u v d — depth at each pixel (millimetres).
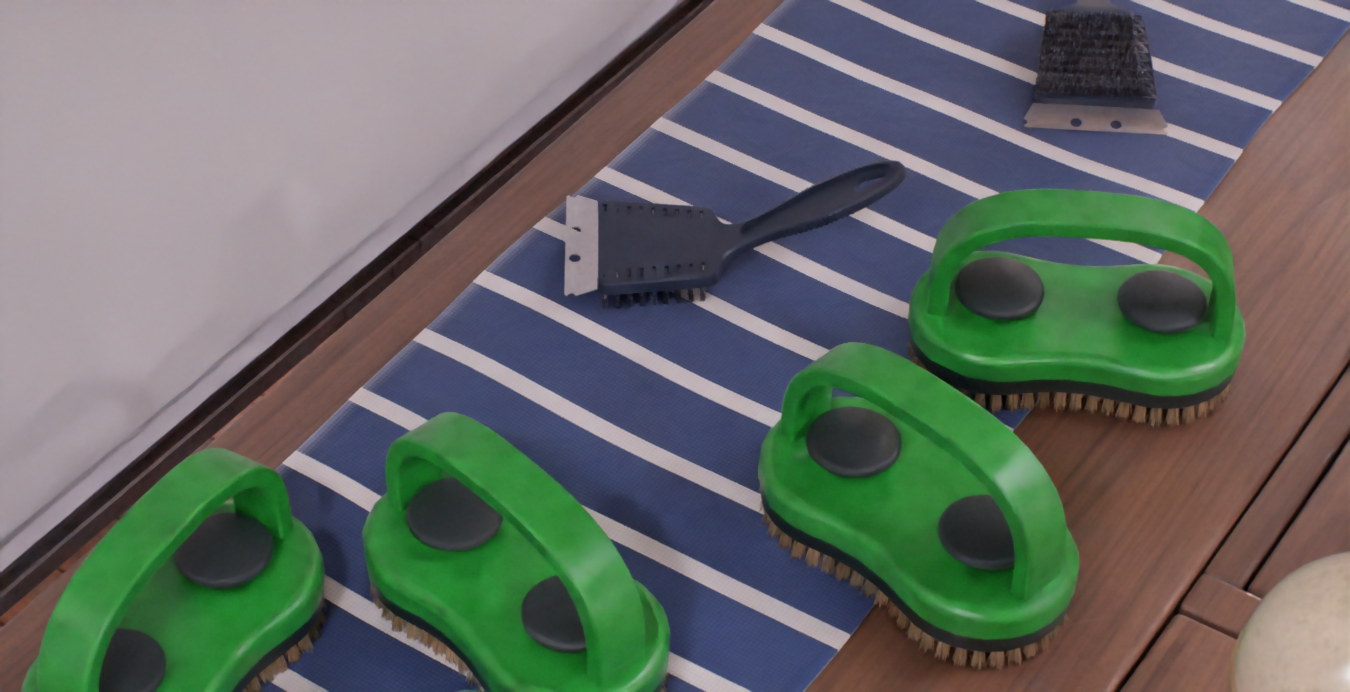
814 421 1413
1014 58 1746
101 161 1445
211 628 1325
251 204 1578
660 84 1727
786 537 1417
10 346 1442
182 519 1278
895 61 1743
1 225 1396
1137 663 1379
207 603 1337
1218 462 1475
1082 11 1728
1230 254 1472
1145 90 1685
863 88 1721
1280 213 1633
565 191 1647
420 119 1695
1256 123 1694
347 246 1683
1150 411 1505
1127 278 1501
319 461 1470
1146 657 1372
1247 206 1638
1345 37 1768
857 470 1387
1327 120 1702
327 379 1523
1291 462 1475
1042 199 1457
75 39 1386
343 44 1591
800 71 1733
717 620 1386
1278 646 1073
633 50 1942
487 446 1316
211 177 1534
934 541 1370
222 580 1330
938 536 1359
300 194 1617
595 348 1540
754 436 1487
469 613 1333
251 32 1511
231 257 1583
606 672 1294
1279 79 1728
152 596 1340
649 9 1899
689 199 1638
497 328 1550
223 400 1672
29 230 1417
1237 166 1667
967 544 1348
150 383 1565
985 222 1456
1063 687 1356
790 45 1753
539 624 1308
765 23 1771
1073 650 1374
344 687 1353
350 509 1444
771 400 1508
